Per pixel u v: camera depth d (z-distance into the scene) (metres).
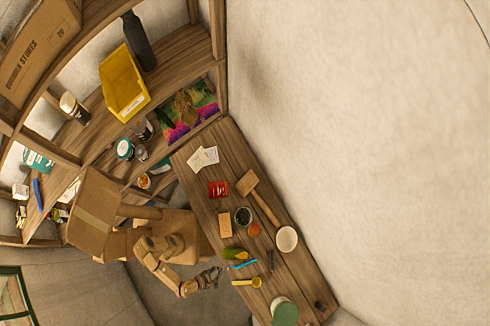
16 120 0.217
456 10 0.055
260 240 0.958
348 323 0.713
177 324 1.481
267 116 0.682
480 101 0.068
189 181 1.006
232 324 1.527
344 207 0.480
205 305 1.559
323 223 0.656
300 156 0.597
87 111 0.596
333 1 0.221
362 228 0.431
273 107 0.606
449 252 0.160
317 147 0.483
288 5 0.310
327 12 0.244
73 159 0.529
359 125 0.310
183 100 0.889
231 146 1.067
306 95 0.421
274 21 0.376
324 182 0.528
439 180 0.171
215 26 0.558
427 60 0.131
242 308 1.575
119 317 1.054
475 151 0.093
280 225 0.982
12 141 0.215
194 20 0.749
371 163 0.319
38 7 0.128
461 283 0.120
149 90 0.669
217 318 1.533
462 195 0.127
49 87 0.441
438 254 0.190
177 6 0.666
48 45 0.218
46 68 0.250
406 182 0.245
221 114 1.100
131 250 0.745
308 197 0.682
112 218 0.404
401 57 0.169
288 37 0.368
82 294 0.811
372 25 0.186
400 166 0.248
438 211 0.182
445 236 0.170
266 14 0.384
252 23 0.454
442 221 0.175
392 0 0.135
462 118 0.105
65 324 0.504
